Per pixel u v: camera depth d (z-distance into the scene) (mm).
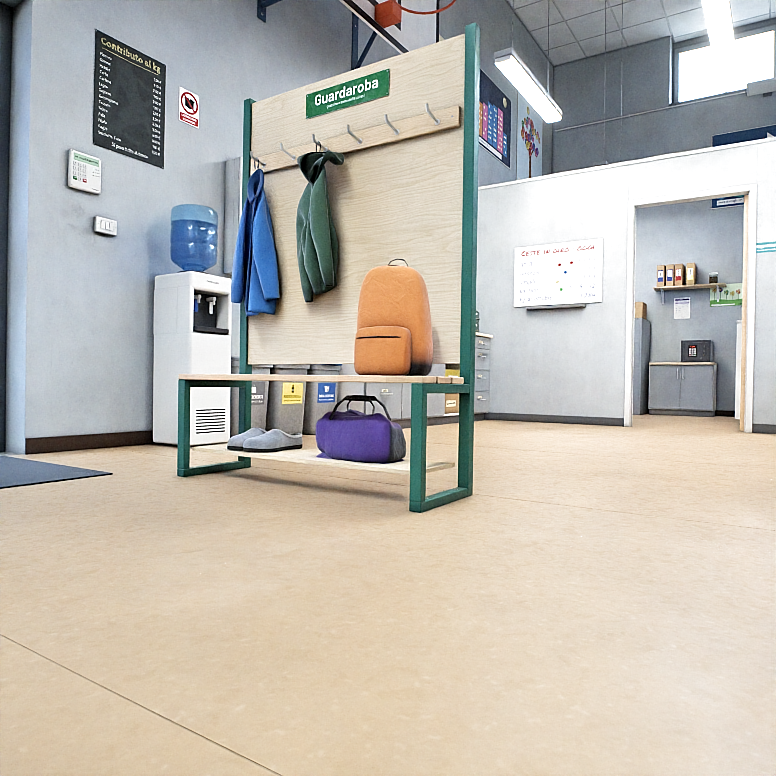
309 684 760
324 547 1396
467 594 1098
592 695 743
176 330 3396
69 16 3083
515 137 8223
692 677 791
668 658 847
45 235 3014
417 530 1572
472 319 2055
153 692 732
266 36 4264
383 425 1989
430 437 4296
